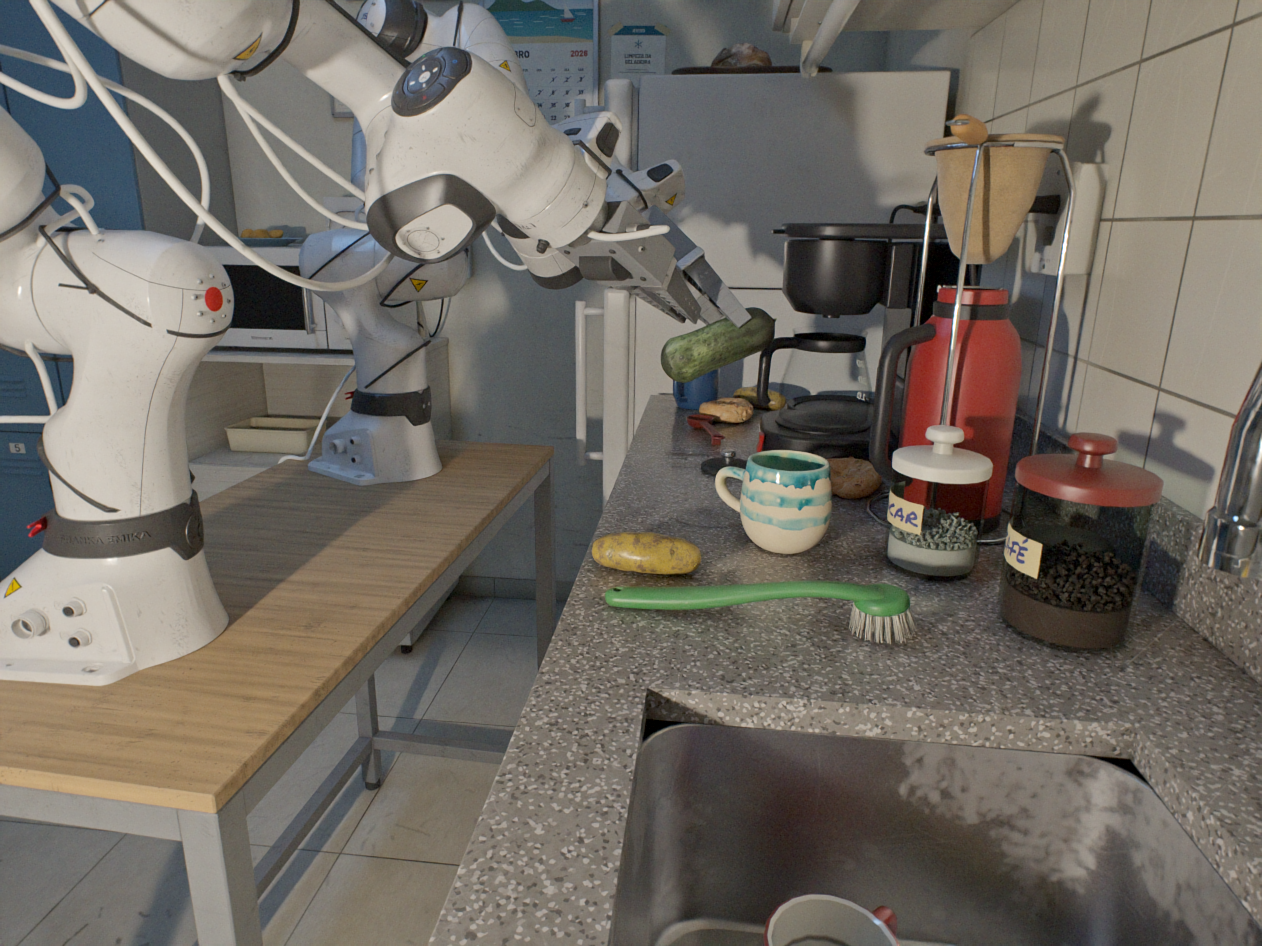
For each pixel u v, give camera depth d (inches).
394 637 34.15
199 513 30.96
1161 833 19.44
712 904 23.51
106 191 80.06
